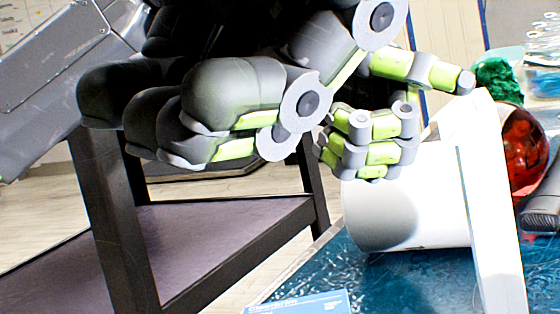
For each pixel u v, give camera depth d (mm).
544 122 1076
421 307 537
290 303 513
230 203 1960
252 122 142
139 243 1318
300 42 145
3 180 582
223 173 5178
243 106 137
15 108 552
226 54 176
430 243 610
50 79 551
